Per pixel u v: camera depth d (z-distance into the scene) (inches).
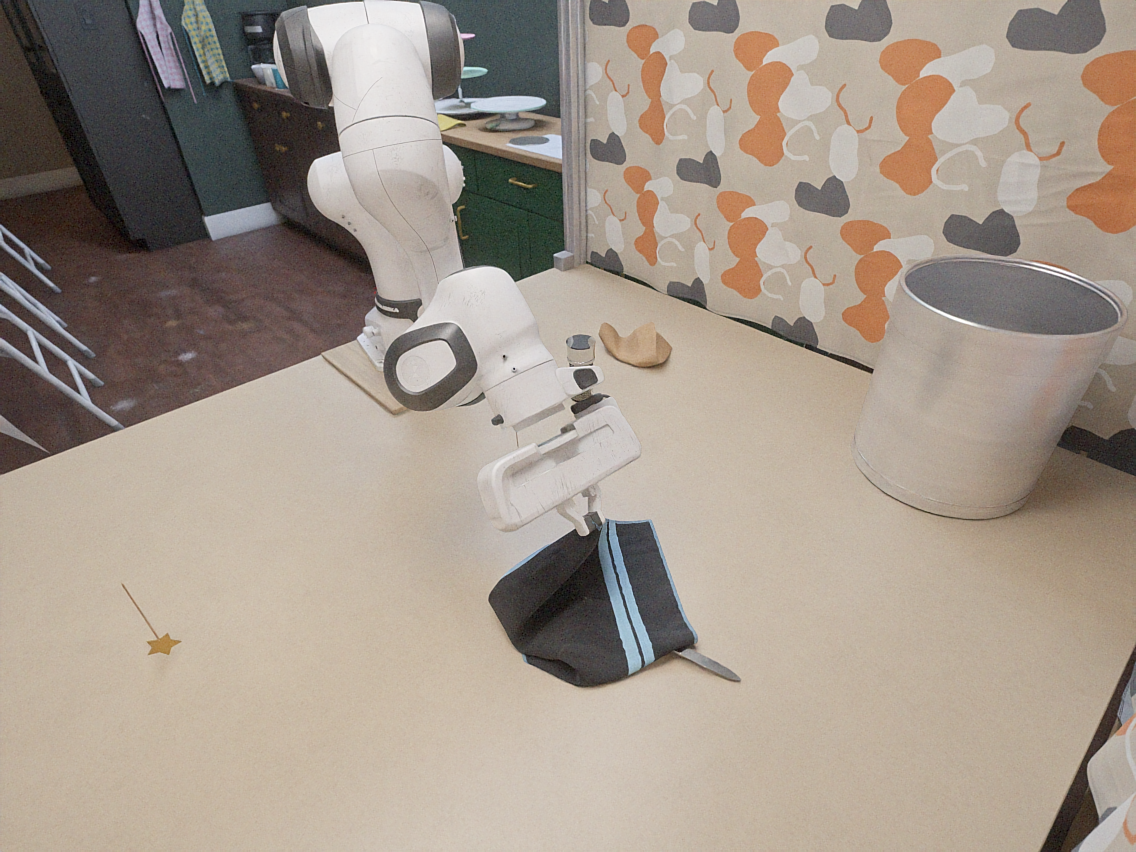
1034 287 35.28
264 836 23.26
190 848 23.02
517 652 29.12
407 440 42.29
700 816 23.37
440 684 27.95
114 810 24.14
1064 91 33.22
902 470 35.27
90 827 23.68
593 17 52.93
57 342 117.35
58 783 25.01
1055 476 37.60
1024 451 32.11
